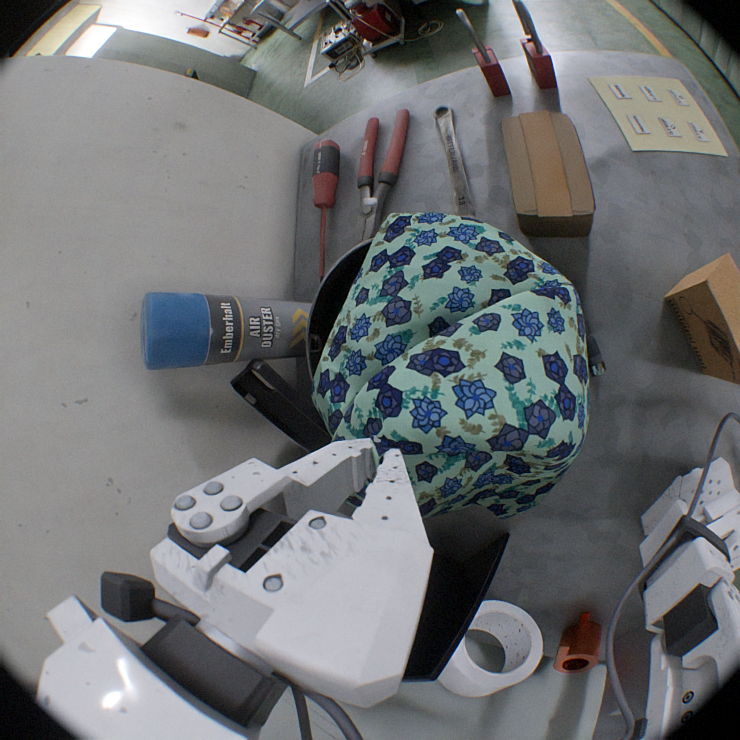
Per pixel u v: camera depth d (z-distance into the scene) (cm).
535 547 18.3
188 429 24.6
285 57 180.0
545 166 12.5
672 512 8.6
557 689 10.5
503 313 11.5
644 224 11.7
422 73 96.7
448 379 10.8
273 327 24.1
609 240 13.9
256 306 23.2
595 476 15.6
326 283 21.8
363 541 5.3
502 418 9.8
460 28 73.3
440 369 11.1
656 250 11.4
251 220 29.3
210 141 22.4
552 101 13.3
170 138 18.2
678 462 10.8
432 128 21.1
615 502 14.2
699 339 8.8
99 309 16.5
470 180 20.0
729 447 7.3
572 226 13.8
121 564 15.2
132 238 18.2
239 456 29.6
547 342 10.9
